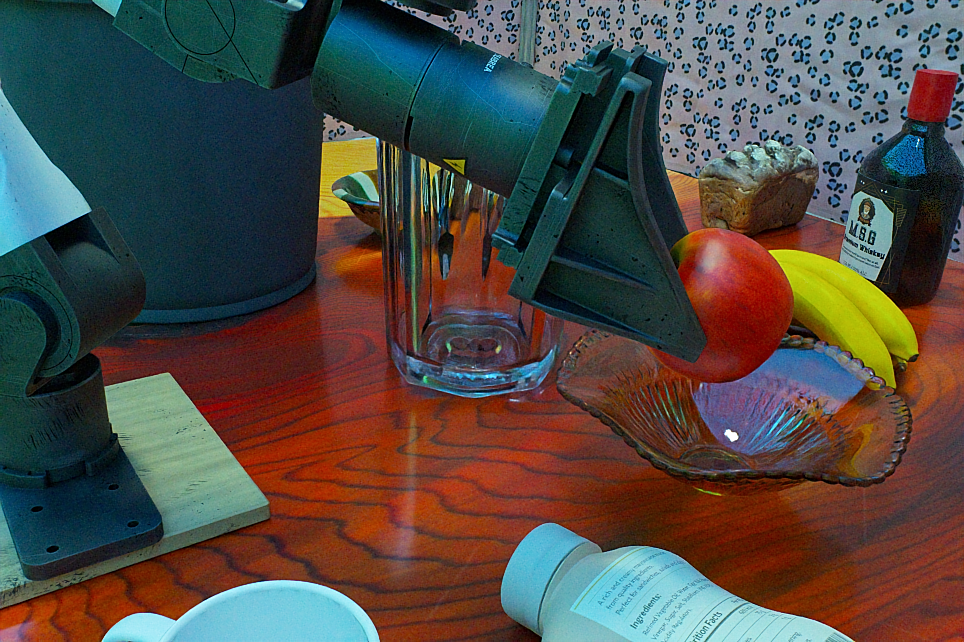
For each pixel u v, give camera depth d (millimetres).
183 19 374
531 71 386
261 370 694
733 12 1221
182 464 547
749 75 1222
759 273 378
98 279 473
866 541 530
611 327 373
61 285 447
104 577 470
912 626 465
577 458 599
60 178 479
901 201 836
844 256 909
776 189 1050
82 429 504
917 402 698
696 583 409
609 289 373
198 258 743
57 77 671
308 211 818
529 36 1555
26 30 664
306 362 710
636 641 378
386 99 382
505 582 431
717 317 373
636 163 338
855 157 1110
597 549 443
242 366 699
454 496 552
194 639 342
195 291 756
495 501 550
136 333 744
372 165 1303
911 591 491
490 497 553
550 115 357
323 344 742
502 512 539
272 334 755
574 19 1476
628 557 422
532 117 372
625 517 541
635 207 347
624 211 360
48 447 495
